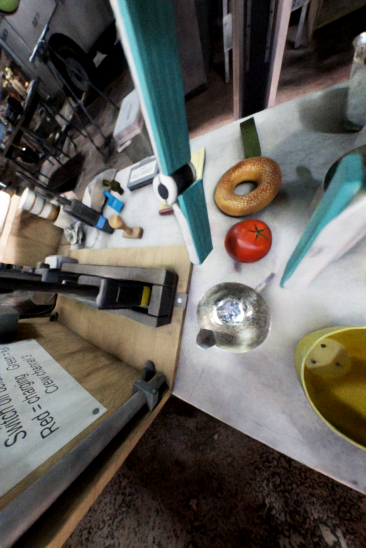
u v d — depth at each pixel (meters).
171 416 0.582
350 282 0.148
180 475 0.413
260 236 0.158
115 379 0.211
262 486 0.369
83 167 2.384
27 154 2.727
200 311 0.169
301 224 0.179
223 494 0.364
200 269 0.240
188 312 0.238
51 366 0.211
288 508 0.331
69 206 0.276
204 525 0.319
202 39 0.980
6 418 0.122
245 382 0.182
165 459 0.453
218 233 0.234
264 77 0.399
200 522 0.325
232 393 0.188
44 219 0.583
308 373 0.146
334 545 0.272
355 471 0.123
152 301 0.193
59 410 0.143
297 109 0.201
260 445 0.454
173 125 0.054
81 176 2.341
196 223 0.086
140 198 0.347
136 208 0.348
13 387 0.158
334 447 0.133
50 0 1.654
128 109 1.192
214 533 0.306
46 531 0.068
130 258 0.303
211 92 1.229
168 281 0.203
